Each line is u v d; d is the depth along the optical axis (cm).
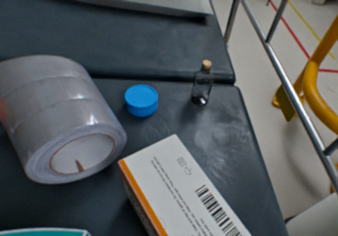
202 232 21.9
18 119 26.5
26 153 24.9
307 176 131.2
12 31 49.7
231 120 46.9
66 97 27.8
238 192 37.0
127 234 29.8
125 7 65.9
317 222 78.4
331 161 35.0
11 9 54.0
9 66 29.6
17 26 51.0
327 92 190.4
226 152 41.5
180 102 47.1
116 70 50.0
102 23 59.2
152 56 54.8
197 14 69.4
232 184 37.7
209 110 47.4
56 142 25.1
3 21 51.0
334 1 356.0
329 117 109.1
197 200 23.7
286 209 115.4
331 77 207.3
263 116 155.5
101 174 34.1
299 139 148.8
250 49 208.4
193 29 67.0
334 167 34.3
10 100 27.6
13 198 30.3
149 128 41.3
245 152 42.5
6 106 27.7
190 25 68.1
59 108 26.5
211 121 45.6
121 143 33.1
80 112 27.0
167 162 25.8
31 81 28.4
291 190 123.1
